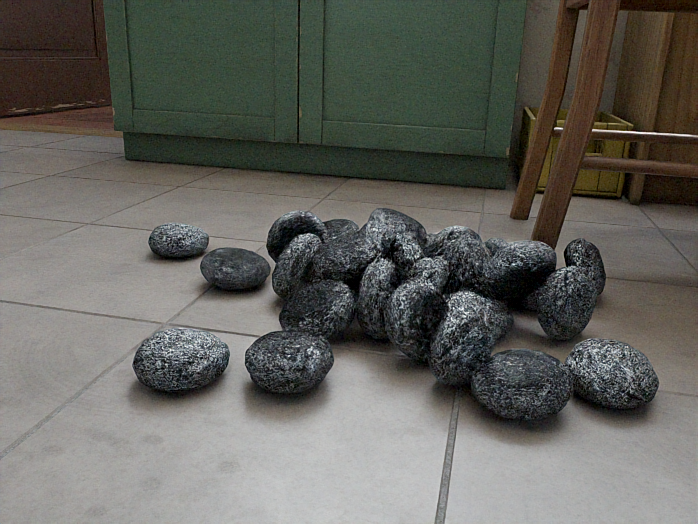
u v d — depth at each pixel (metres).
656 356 0.668
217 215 1.159
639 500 0.447
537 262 0.668
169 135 1.622
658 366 0.646
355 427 0.523
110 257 0.912
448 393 0.580
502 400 0.521
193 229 0.923
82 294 0.775
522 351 0.567
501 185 1.471
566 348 0.679
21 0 2.473
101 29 2.951
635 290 0.859
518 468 0.478
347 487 0.450
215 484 0.448
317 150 1.545
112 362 0.614
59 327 0.684
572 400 0.576
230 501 0.432
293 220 0.853
